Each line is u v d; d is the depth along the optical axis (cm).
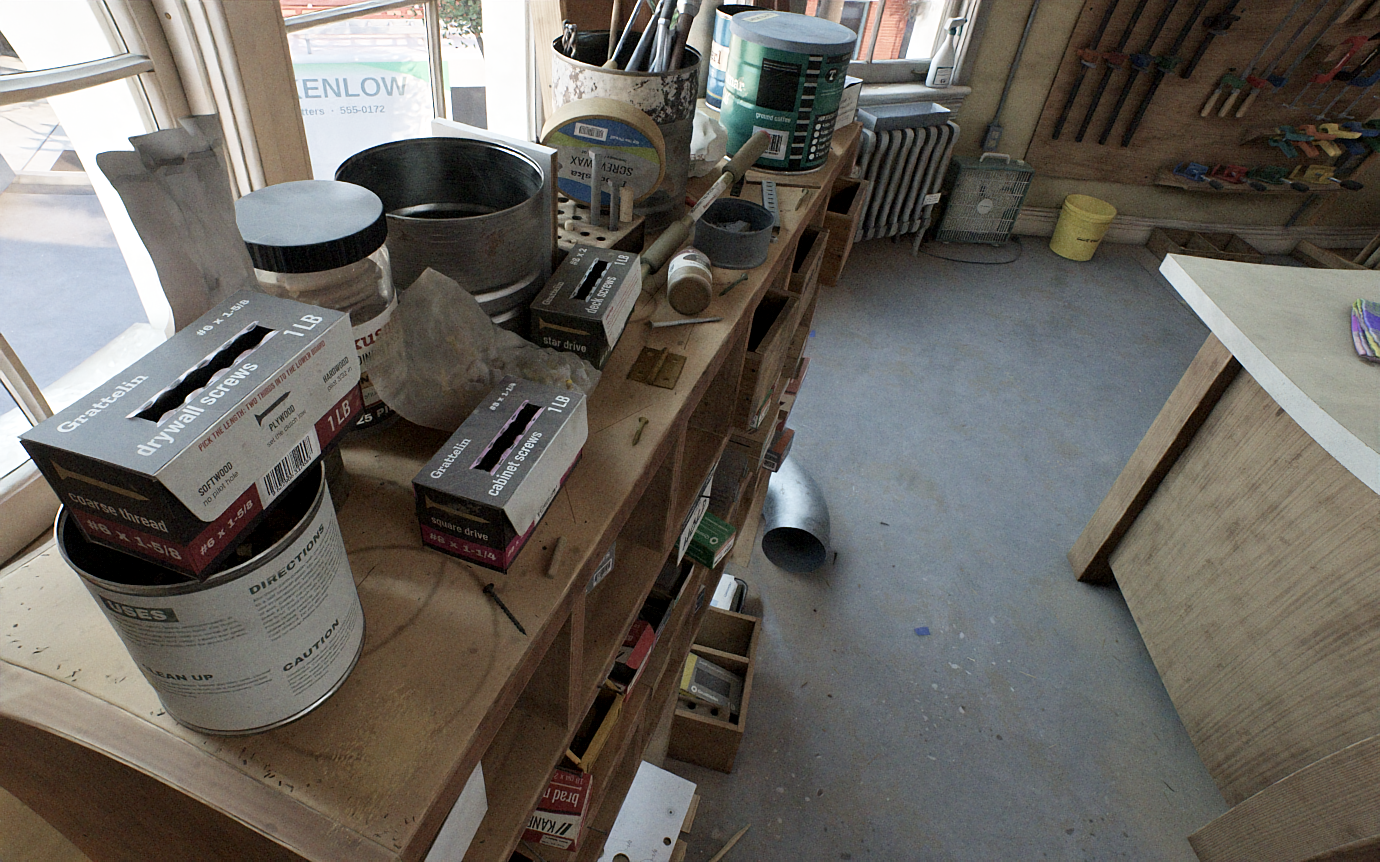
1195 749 165.2
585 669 65.0
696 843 141.3
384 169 63.4
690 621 114.0
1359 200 368.1
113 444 27.5
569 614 51.1
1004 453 237.7
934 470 228.4
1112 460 240.3
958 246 349.7
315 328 34.1
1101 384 273.2
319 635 37.4
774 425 130.7
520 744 59.5
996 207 345.0
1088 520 218.1
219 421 28.9
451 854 49.6
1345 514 129.3
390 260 55.2
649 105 75.8
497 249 56.4
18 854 104.8
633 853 126.9
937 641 181.2
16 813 102.2
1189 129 336.9
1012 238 359.6
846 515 210.4
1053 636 185.3
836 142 113.8
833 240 115.7
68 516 33.0
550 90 168.8
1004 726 165.5
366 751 38.2
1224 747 147.6
